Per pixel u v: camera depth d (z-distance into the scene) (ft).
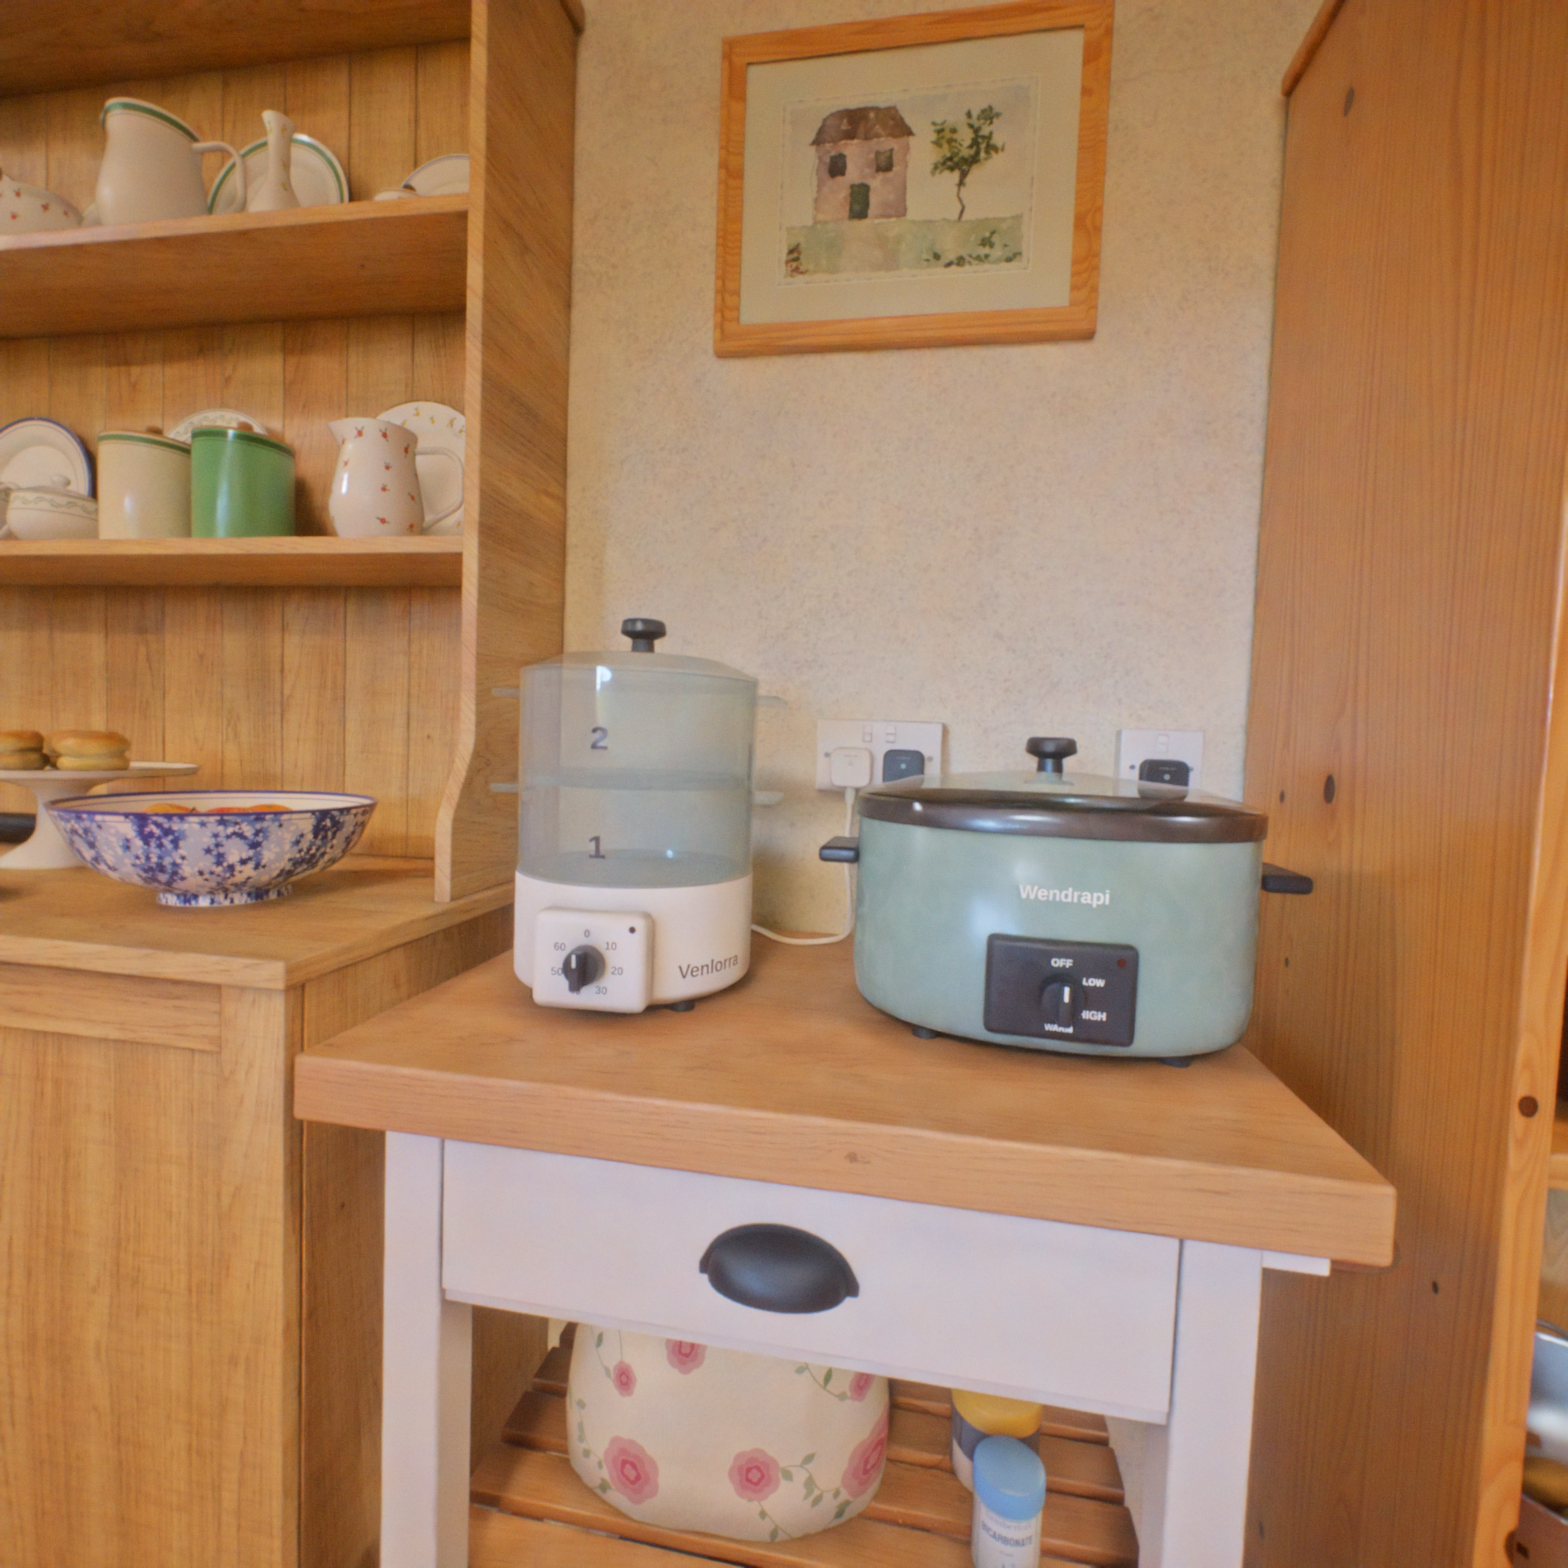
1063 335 2.896
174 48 3.329
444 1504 1.848
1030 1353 1.556
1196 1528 1.518
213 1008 1.963
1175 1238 1.499
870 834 2.044
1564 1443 2.210
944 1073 1.772
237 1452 2.007
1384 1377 1.856
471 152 2.605
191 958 1.920
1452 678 1.729
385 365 3.350
